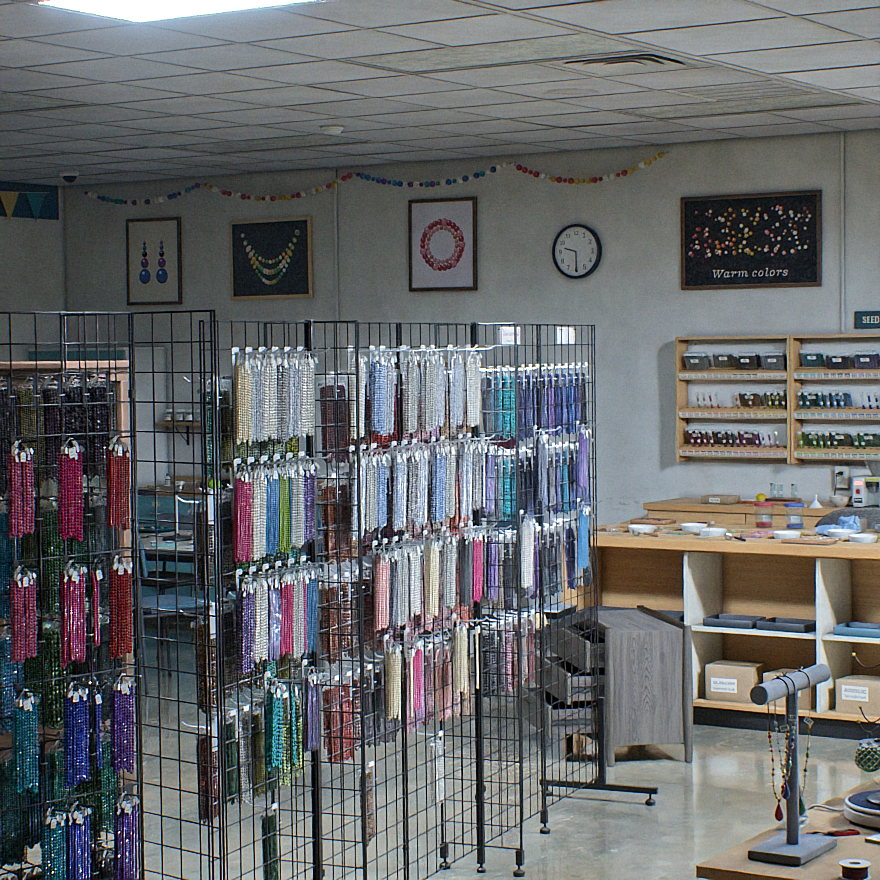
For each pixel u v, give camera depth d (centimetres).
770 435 1236.1
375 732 649.2
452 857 751.6
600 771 839.9
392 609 651.9
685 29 665.2
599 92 1002.3
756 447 1231.8
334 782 883.4
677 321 1267.6
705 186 1253.6
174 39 813.9
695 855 750.2
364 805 608.5
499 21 780.0
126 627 531.4
